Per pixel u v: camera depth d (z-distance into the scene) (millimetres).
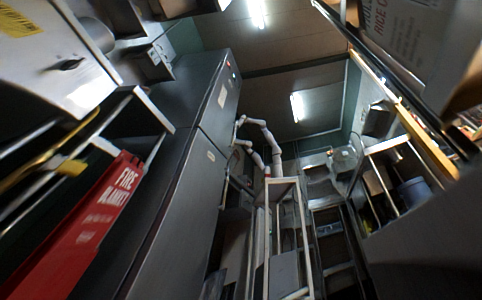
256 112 3450
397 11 260
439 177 1165
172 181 674
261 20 2477
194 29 2346
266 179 1117
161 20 1532
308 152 3811
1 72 346
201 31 2438
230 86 1727
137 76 1200
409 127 1529
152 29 1494
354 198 1974
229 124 1466
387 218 2089
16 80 358
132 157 578
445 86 168
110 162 756
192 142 872
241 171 2770
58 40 430
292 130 3989
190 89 1330
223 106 1436
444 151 8202
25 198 376
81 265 420
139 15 1092
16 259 566
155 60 1169
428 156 1271
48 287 386
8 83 352
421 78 225
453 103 213
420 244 181
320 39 2827
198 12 1739
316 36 2786
